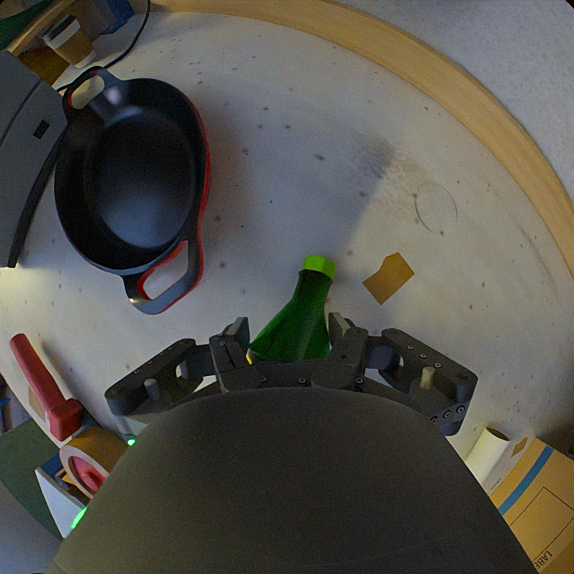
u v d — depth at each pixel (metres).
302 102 0.185
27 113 0.093
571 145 0.093
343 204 0.190
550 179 0.140
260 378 0.063
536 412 0.209
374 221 0.191
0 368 0.183
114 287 0.187
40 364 0.165
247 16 0.173
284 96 0.185
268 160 0.187
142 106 0.169
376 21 0.124
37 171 0.151
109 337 0.188
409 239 0.192
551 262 0.200
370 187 0.190
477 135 0.187
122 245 0.178
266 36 0.180
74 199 0.159
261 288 0.190
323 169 0.188
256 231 0.189
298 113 0.186
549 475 0.131
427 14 0.095
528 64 0.066
